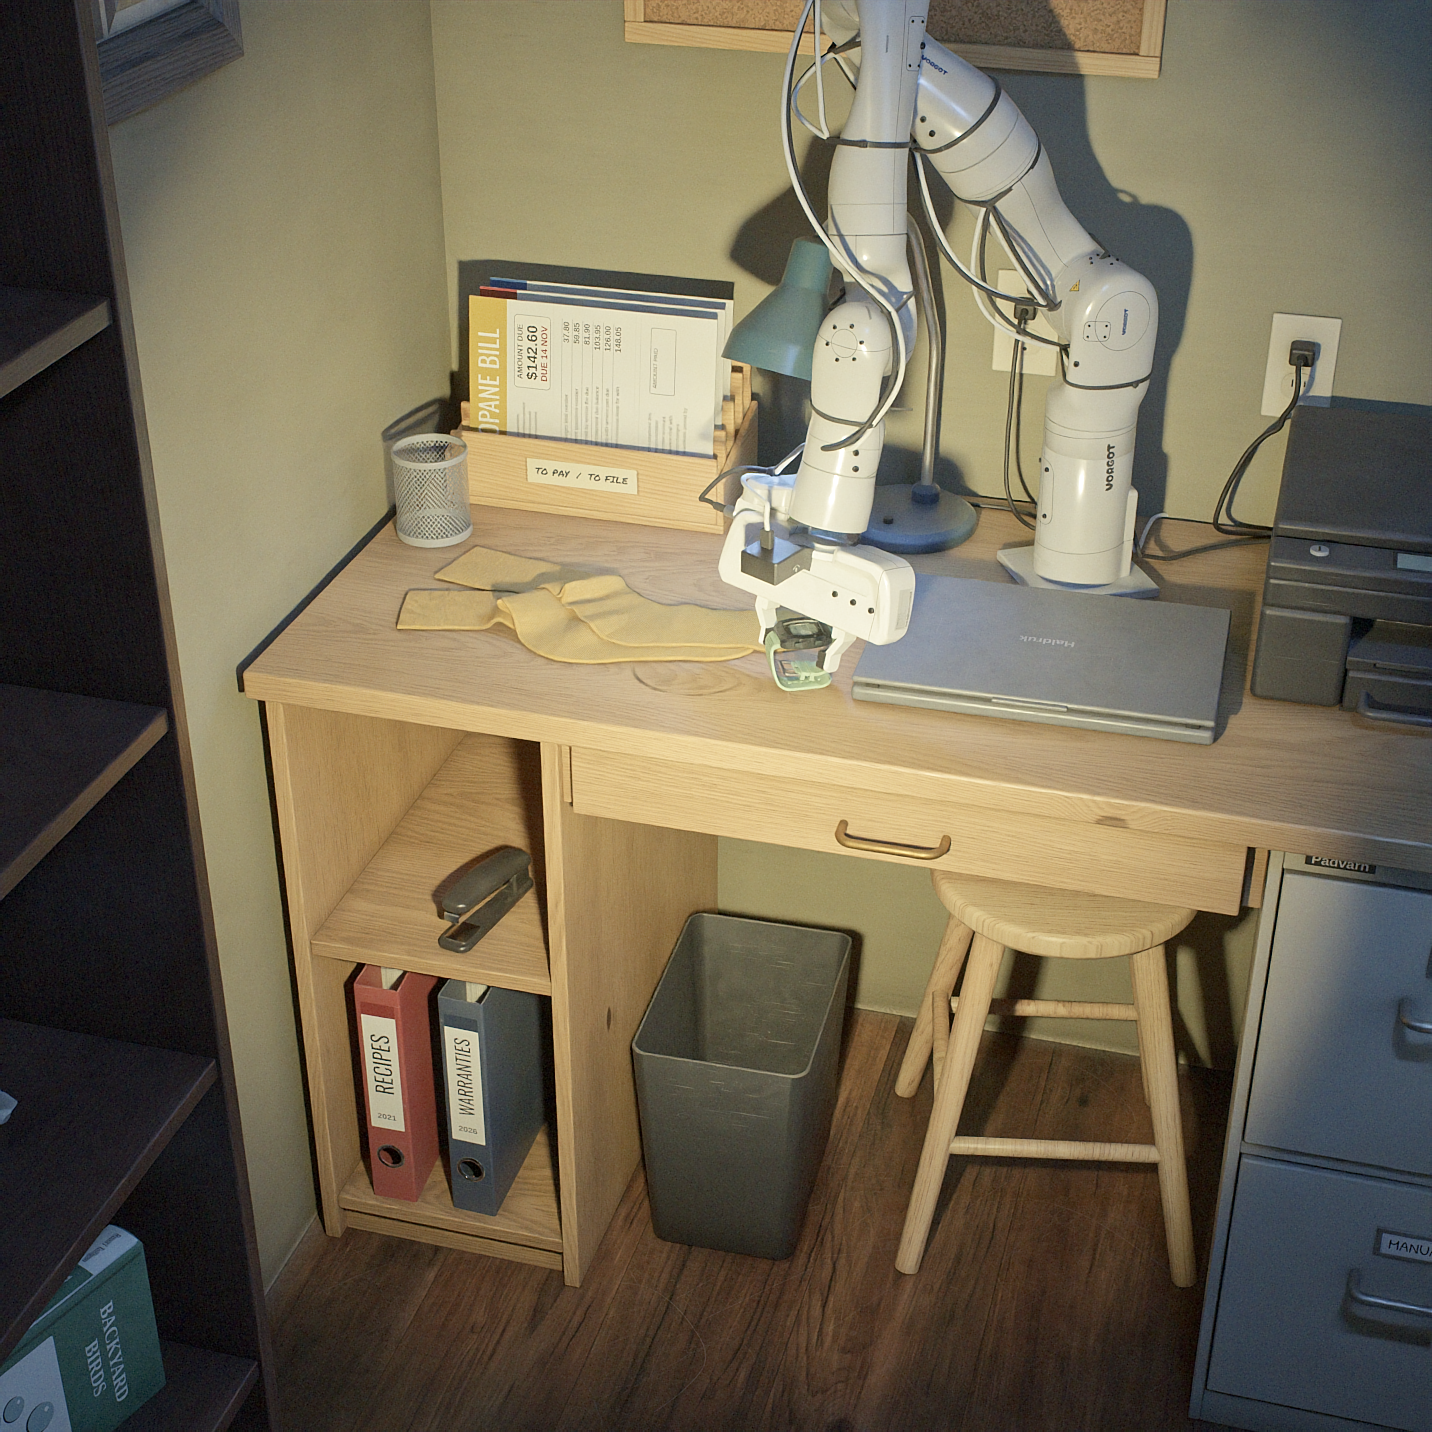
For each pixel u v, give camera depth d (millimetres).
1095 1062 2833
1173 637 2170
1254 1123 2121
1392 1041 2036
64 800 1447
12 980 1724
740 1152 2445
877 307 1996
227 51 1963
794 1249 2542
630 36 2373
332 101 2234
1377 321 2318
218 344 2074
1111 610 2219
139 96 1832
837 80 2351
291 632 2238
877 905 2843
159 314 1961
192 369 2032
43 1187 1579
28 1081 1679
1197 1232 2567
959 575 2350
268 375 2181
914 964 2871
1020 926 2313
